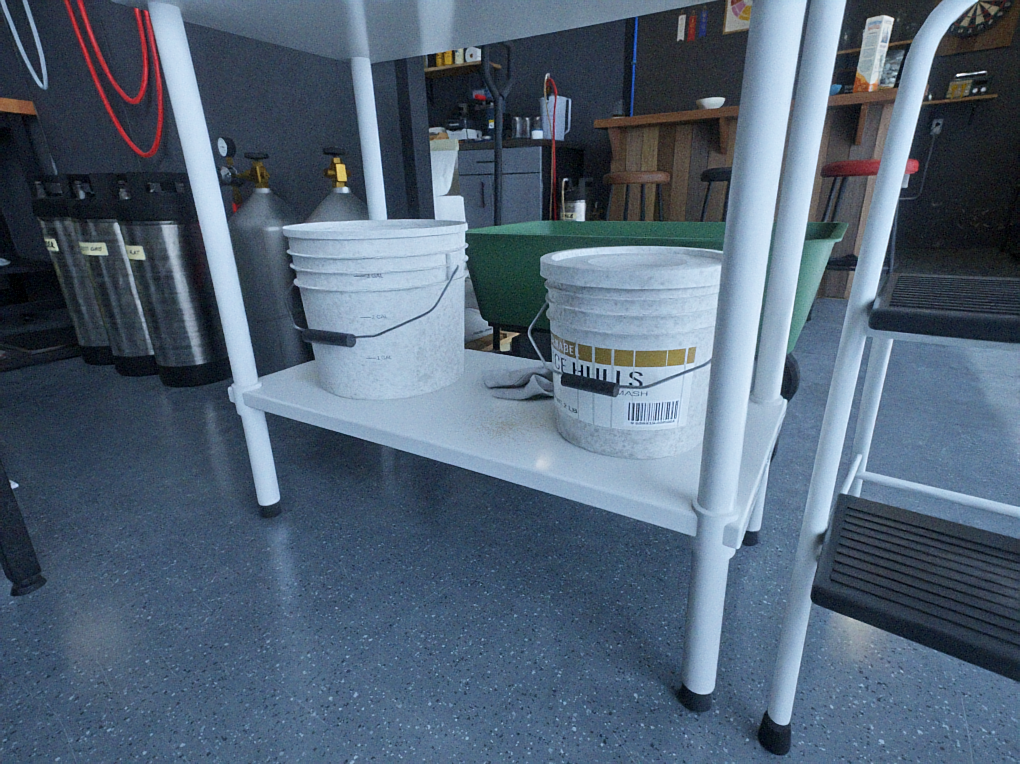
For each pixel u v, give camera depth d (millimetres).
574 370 682
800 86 718
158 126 1786
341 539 978
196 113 824
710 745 613
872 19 2487
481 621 786
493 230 1450
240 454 1306
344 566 909
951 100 4237
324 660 732
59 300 2372
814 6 689
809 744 615
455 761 602
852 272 2776
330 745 624
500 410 847
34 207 1847
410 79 1301
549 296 712
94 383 1822
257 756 616
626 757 602
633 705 658
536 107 3897
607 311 624
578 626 774
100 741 644
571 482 642
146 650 762
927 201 4630
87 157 2125
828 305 2718
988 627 462
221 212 875
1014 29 4124
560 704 661
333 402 895
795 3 413
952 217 4581
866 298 574
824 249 944
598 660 719
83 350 2000
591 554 921
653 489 618
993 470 1172
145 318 1720
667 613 794
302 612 814
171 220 1618
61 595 873
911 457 1228
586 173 3847
